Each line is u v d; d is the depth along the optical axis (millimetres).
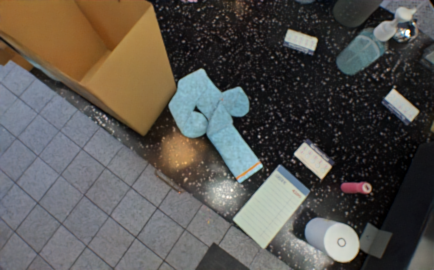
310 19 603
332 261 460
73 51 490
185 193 1250
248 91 552
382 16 606
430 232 375
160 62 398
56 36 435
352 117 535
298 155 513
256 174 504
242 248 1181
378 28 437
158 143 521
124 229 1205
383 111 539
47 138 1328
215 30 595
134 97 384
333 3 616
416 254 367
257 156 514
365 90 552
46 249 1180
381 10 611
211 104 532
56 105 1379
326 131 527
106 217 1220
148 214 1223
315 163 508
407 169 505
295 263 460
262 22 601
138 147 519
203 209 1229
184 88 537
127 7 333
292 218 481
